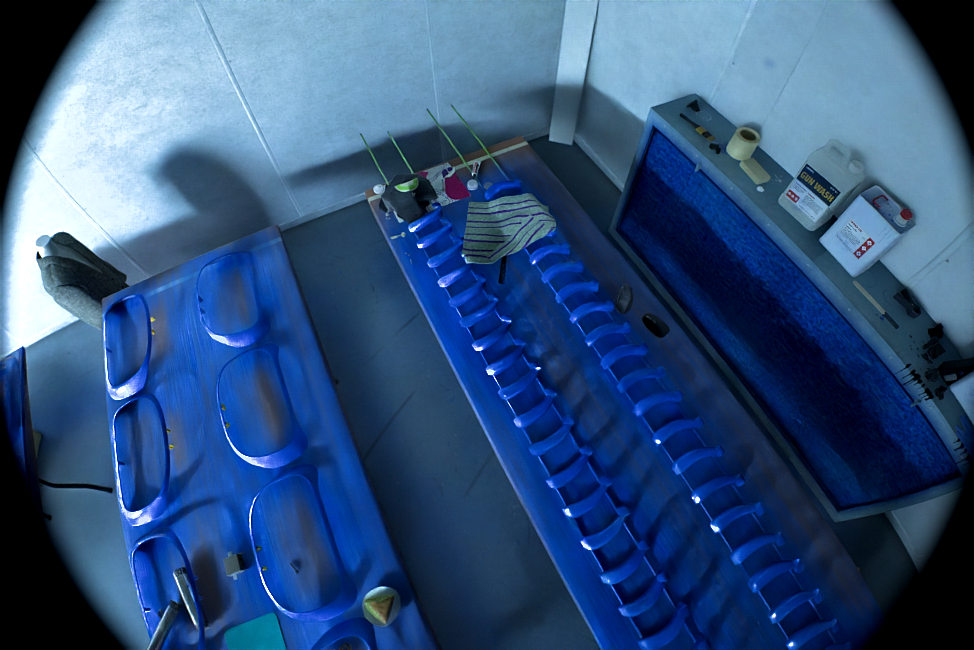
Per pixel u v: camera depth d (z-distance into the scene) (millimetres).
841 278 1510
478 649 1678
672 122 1932
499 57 2539
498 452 1354
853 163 1383
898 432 1486
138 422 1380
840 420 1743
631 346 1489
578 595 1155
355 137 2512
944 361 1329
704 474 1317
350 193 2820
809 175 1509
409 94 2459
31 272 2027
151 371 1475
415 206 1815
